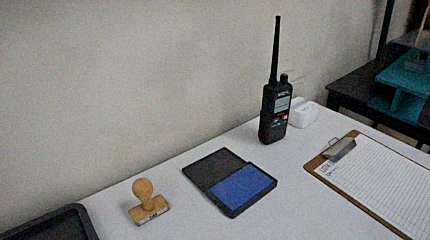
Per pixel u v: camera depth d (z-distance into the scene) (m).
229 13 0.442
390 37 1.340
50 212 0.331
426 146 1.598
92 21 0.298
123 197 0.395
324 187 0.400
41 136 0.309
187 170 0.451
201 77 0.462
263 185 0.397
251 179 0.411
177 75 0.426
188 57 0.425
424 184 0.369
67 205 0.347
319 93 0.841
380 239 0.293
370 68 0.944
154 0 0.342
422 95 0.514
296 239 0.315
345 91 0.728
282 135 0.522
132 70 0.367
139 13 0.336
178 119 0.467
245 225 0.344
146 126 0.426
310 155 0.481
